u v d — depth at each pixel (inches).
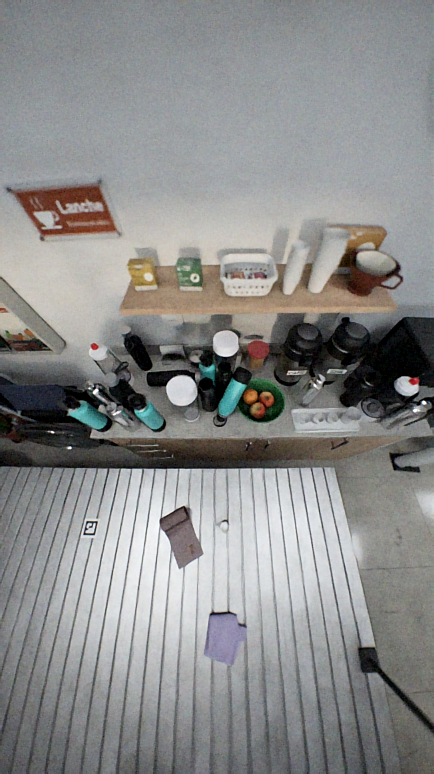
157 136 17.72
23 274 28.98
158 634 26.74
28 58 13.67
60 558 31.05
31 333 37.13
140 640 26.44
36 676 24.52
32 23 12.36
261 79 15.02
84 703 23.42
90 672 24.84
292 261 21.11
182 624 27.57
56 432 51.73
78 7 12.00
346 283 25.67
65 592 29.01
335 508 33.95
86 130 17.22
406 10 12.07
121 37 13.21
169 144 18.19
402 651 44.95
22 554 31.25
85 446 69.59
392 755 20.88
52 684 24.19
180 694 23.93
